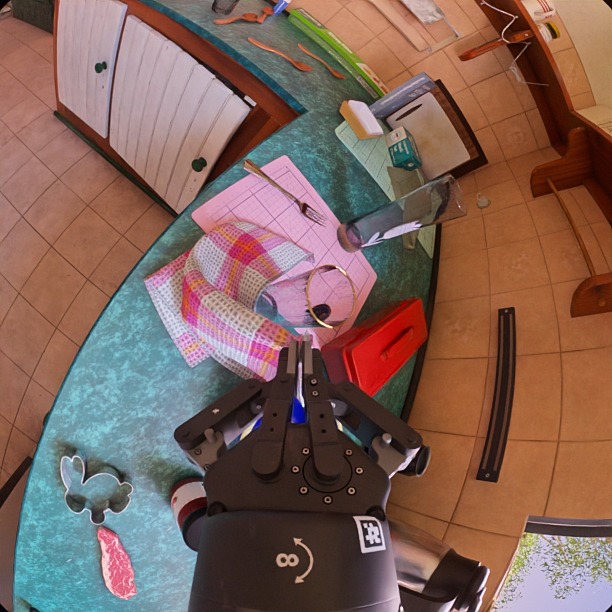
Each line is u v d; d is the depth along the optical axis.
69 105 0.542
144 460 0.204
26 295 0.597
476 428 0.370
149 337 0.236
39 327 0.631
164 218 1.050
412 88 0.465
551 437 0.244
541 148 0.548
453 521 0.280
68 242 0.741
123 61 0.376
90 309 0.799
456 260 0.662
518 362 0.374
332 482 0.086
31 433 0.513
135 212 0.957
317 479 0.087
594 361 0.237
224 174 0.315
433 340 0.577
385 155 0.637
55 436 0.145
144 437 0.211
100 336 0.201
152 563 0.162
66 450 0.150
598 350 0.237
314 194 0.418
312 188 0.417
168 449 0.225
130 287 0.228
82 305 0.776
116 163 0.869
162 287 0.245
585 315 0.283
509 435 0.311
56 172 0.672
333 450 0.093
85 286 0.791
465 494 0.302
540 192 0.483
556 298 0.359
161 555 0.174
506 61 0.369
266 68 0.396
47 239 0.670
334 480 0.086
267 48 0.399
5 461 0.372
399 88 0.484
